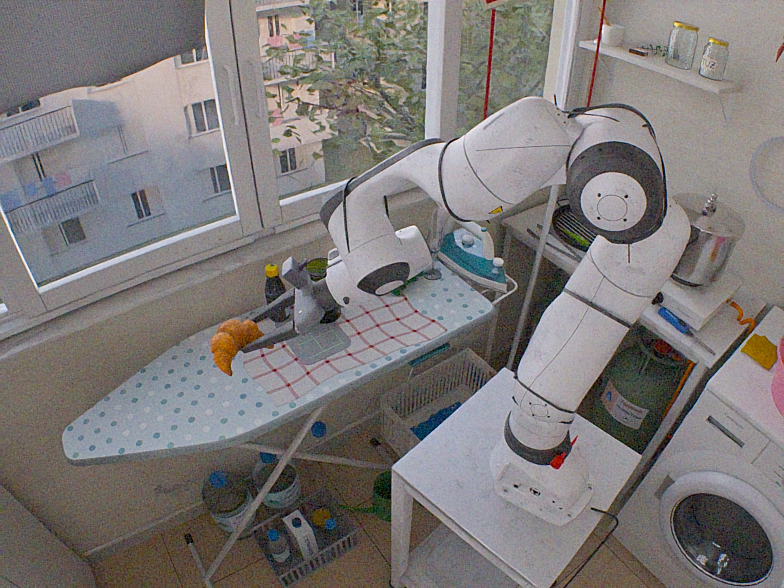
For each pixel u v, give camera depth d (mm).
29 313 972
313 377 1087
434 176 625
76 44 408
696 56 1296
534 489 887
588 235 1668
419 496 953
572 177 493
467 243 1372
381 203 791
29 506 1228
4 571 880
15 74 395
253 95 1027
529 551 831
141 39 440
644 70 1477
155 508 1556
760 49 1115
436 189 627
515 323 2266
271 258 1299
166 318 1206
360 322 1224
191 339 1178
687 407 1818
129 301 1081
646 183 452
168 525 1630
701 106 1356
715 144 1366
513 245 1912
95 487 1349
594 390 2151
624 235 499
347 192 756
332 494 1787
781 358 1058
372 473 1858
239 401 1035
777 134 1174
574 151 527
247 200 1163
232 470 1680
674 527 1289
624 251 564
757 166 1268
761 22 1079
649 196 457
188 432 969
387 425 1891
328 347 1156
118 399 1028
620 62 1542
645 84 1497
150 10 429
